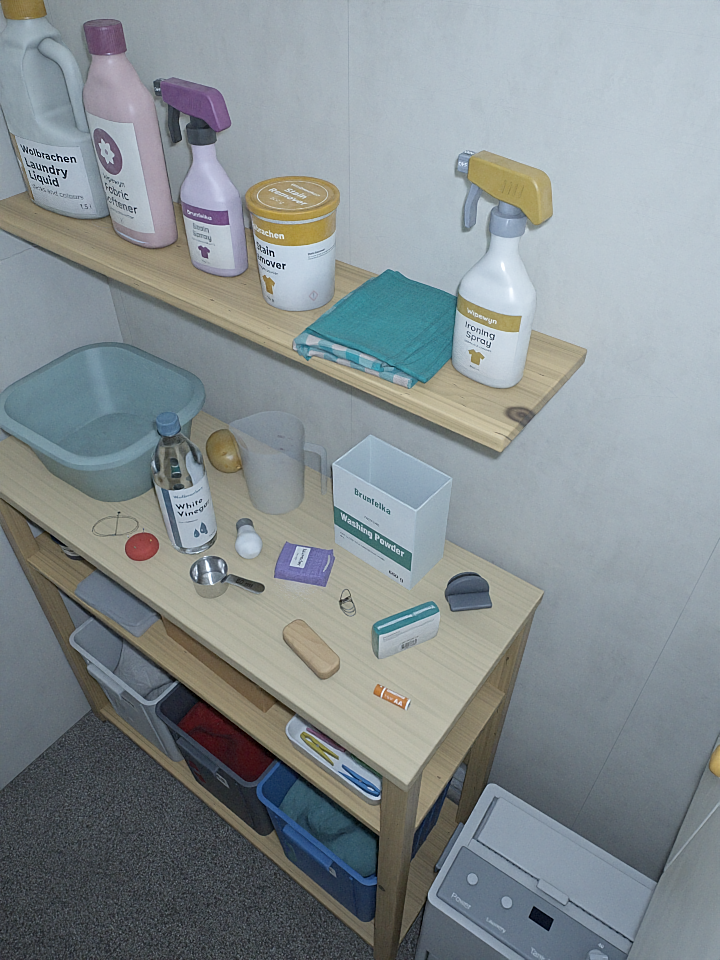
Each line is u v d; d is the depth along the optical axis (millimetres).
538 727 1344
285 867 1581
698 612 956
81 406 1345
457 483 1105
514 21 690
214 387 1374
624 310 785
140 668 1657
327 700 949
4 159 1141
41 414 1283
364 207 921
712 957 424
